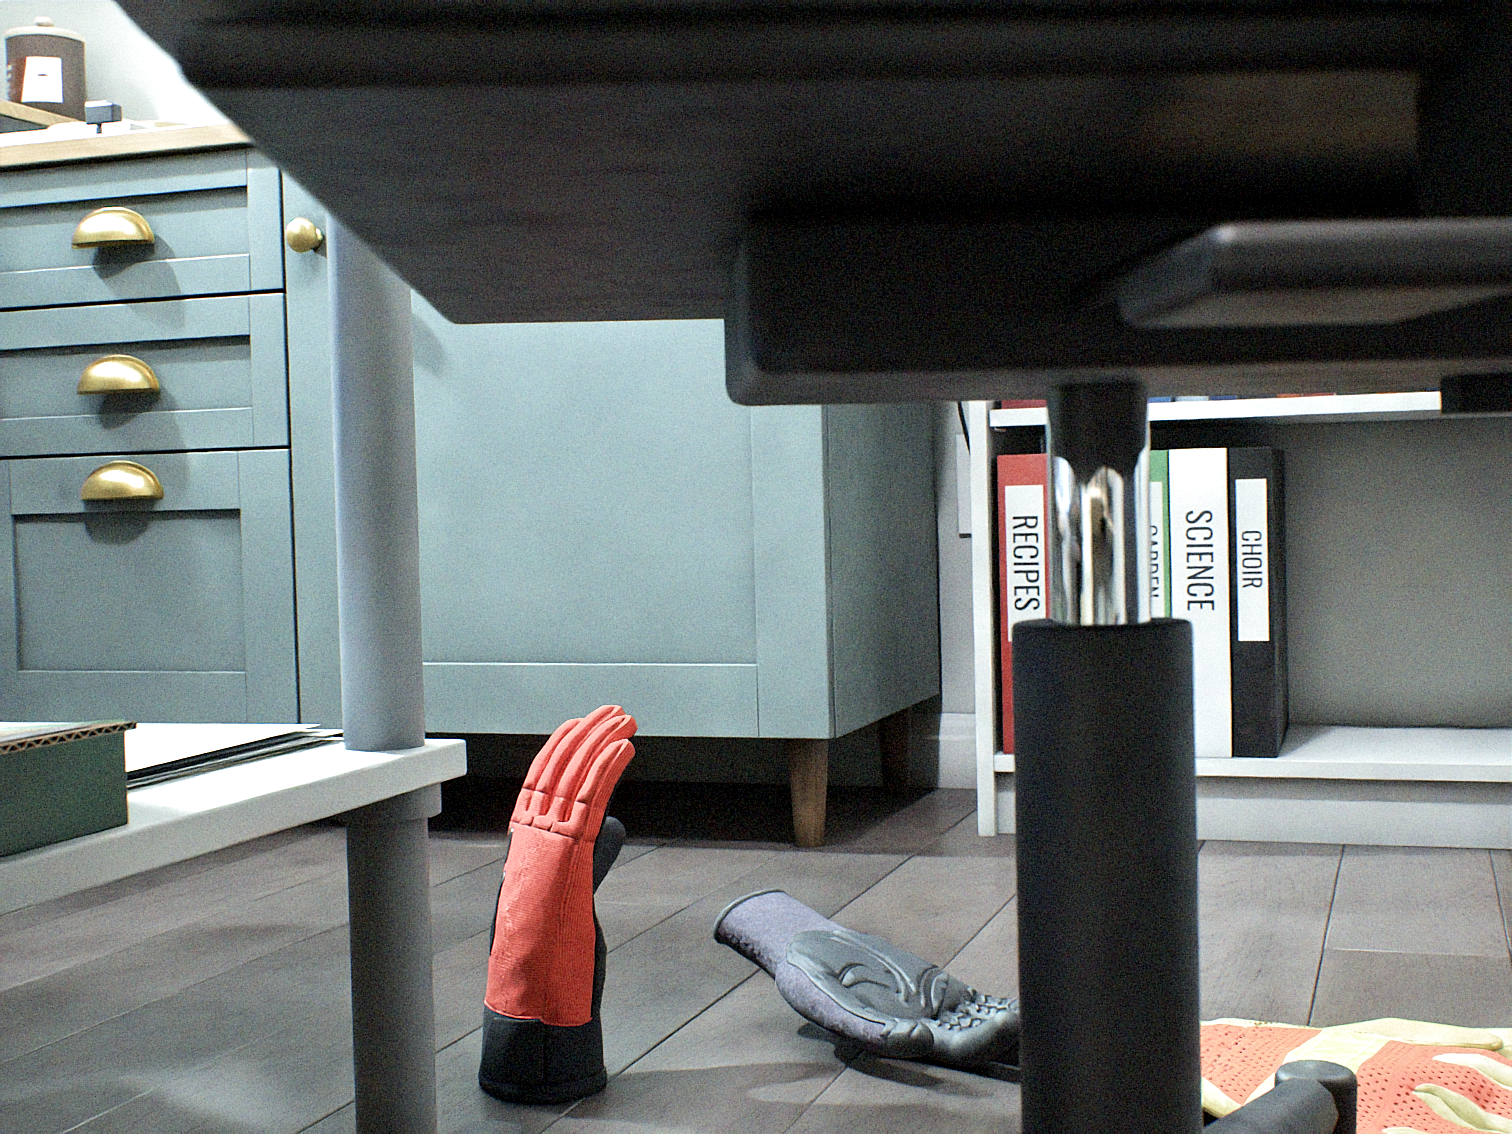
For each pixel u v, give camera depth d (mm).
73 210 2061
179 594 2038
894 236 454
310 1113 1079
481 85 318
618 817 2075
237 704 2011
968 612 2221
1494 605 2017
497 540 1916
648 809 2124
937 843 1870
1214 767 1831
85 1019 1295
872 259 454
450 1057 1183
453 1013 1285
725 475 1836
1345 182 441
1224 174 426
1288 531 2081
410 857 938
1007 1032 1094
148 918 1616
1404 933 1444
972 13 320
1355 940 1426
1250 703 1833
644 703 1863
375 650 929
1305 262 270
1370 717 2061
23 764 673
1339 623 2068
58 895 677
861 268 454
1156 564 1856
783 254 453
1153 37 320
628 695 1868
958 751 2219
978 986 1321
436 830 2022
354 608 931
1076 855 516
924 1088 1095
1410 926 1467
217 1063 1183
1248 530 1827
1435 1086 996
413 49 313
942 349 456
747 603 1834
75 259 2063
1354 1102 792
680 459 1850
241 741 918
